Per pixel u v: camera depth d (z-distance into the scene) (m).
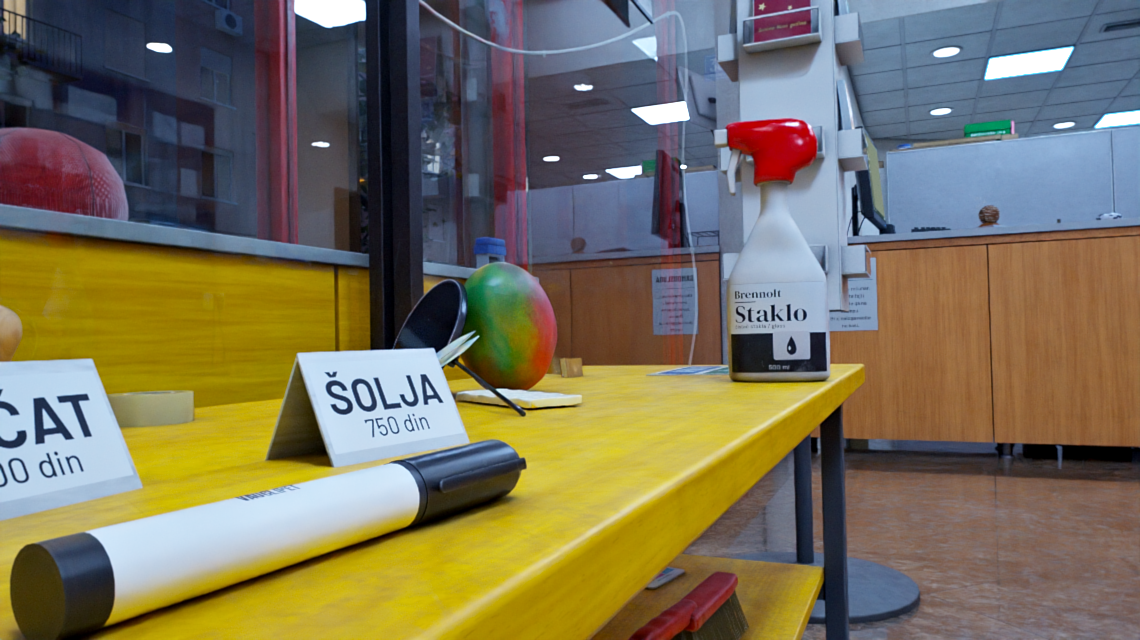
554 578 0.179
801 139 0.792
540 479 0.276
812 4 1.516
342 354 0.344
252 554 0.159
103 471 0.266
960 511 2.222
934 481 2.668
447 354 0.613
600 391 0.713
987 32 5.696
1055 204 4.622
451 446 0.367
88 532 0.139
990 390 3.099
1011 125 4.874
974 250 3.126
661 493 0.256
